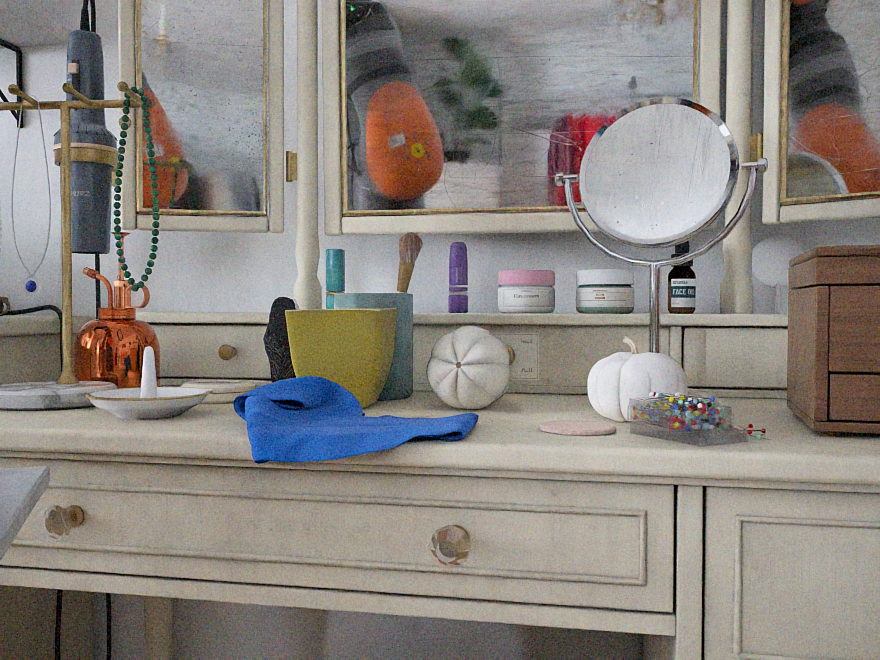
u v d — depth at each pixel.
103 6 1.126
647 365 0.639
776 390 0.833
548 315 0.866
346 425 0.602
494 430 0.613
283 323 0.827
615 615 0.559
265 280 1.090
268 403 0.624
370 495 0.589
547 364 0.877
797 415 0.666
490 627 1.042
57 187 1.147
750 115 0.895
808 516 0.532
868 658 0.527
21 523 0.424
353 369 0.724
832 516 0.529
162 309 1.120
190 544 0.618
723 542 0.543
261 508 0.606
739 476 0.521
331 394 0.680
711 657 0.546
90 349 0.854
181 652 1.126
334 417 0.644
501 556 0.572
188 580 0.622
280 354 0.819
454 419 0.602
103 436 0.608
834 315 0.578
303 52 0.980
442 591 0.580
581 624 0.564
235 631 1.110
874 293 0.570
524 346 0.881
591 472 0.540
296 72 1.074
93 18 1.084
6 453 0.633
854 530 0.527
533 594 0.568
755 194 0.968
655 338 0.761
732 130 0.891
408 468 0.571
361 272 1.064
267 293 1.090
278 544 0.604
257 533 0.607
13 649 0.975
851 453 0.517
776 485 0.524
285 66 1.077
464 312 0.918
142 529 0.625
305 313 0.722
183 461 0.604
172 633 1.083
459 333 0.727
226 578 0.612
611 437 0.580
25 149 1.155
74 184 1.016
